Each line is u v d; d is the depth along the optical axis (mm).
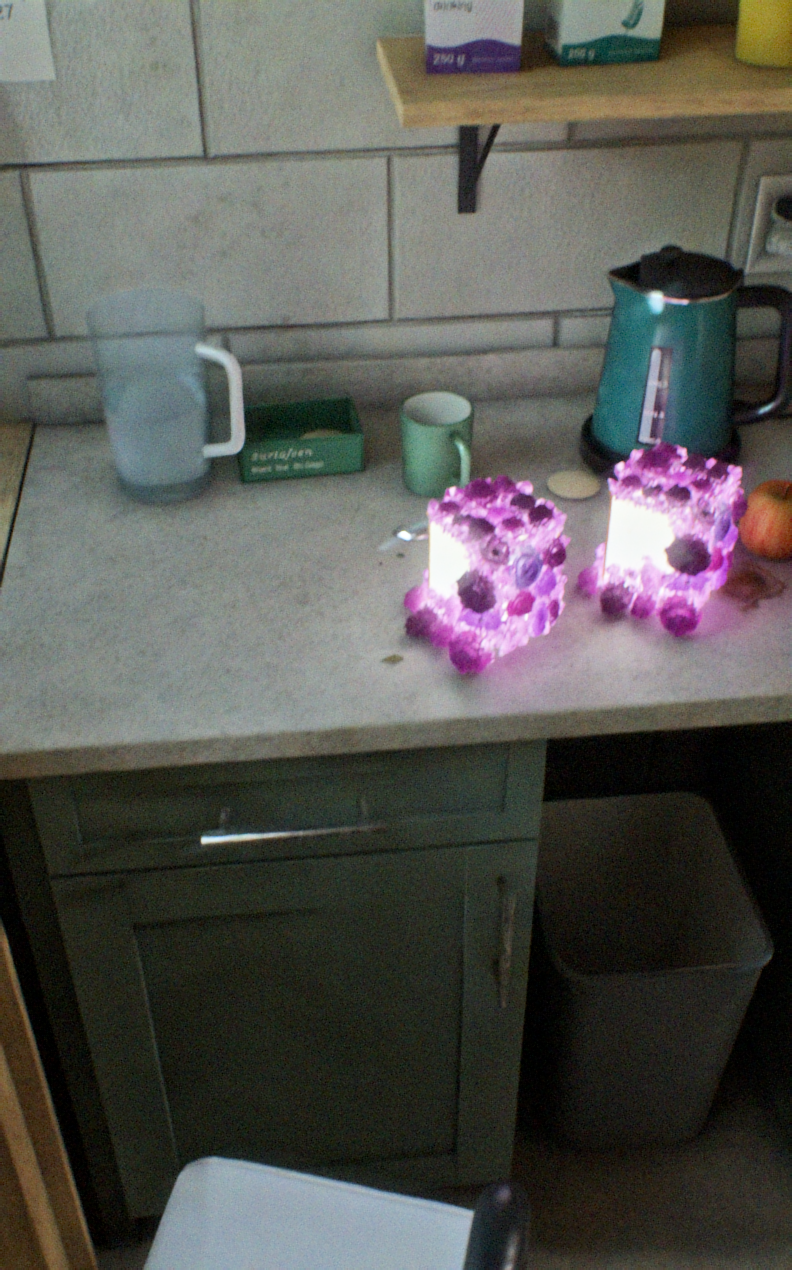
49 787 1213
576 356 1628
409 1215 970
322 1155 1631
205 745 1174
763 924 1636
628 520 1270
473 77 1274
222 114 1432
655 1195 1787
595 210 1536
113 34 1374
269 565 1375
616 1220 1760
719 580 1311
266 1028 1470
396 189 1499
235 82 1413
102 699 1209
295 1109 1568
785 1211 1767
